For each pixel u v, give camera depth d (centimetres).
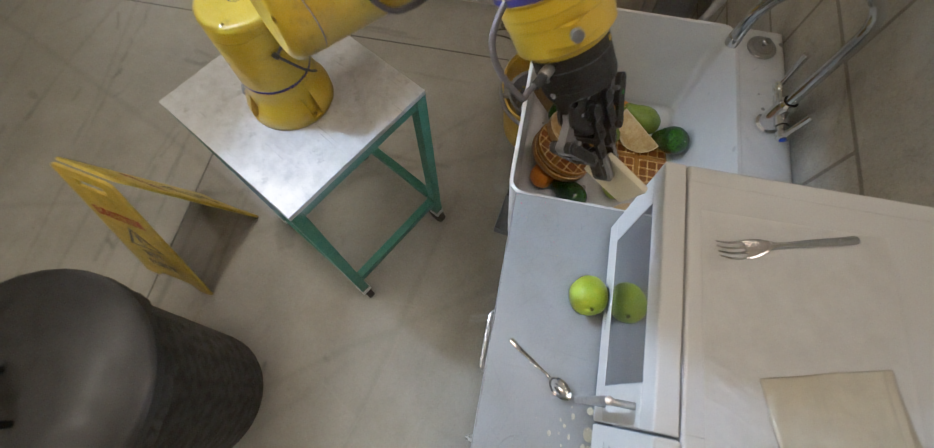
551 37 36.0
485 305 170.6
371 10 38.8
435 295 171.8
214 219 182.1
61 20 218.1
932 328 52.4
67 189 186.3
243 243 178.6
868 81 78.8
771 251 55.6
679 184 59.0
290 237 179.6
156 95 203.2
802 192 58.5
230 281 173.1
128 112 199.9
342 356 163.6
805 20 100.4
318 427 155.2
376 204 184.9
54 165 122.1
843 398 49.4
